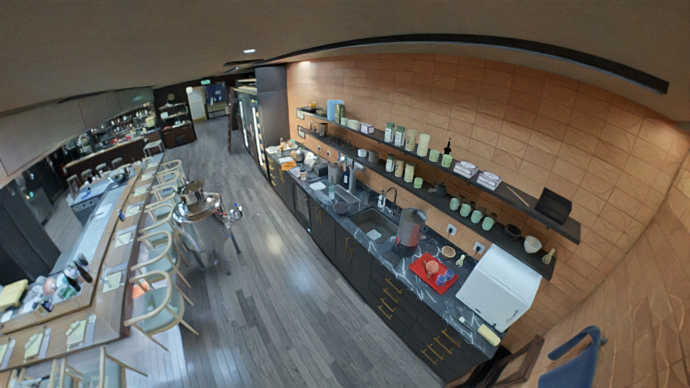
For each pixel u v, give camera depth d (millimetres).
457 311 1244
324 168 2844
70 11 101
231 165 5311
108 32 247
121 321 1027
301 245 2998
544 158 943
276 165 3478
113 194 2692
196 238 1976
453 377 1261
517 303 924
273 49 1381
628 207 540
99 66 461
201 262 2376
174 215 1896
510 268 1114
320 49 1348
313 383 1467
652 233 383
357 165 2282
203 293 2155
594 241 738
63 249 2073
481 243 1480
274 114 3766
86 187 2743
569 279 893
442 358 1333
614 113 521
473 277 1176
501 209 1278
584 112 665
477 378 1325
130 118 5459
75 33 163
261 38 883
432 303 1320
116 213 2103
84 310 933
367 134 1921
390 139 1738
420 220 1505
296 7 462
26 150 392
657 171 370
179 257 2155
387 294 1760
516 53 644
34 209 2095
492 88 1084
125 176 3026
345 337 1882
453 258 1671
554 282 991
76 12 113
